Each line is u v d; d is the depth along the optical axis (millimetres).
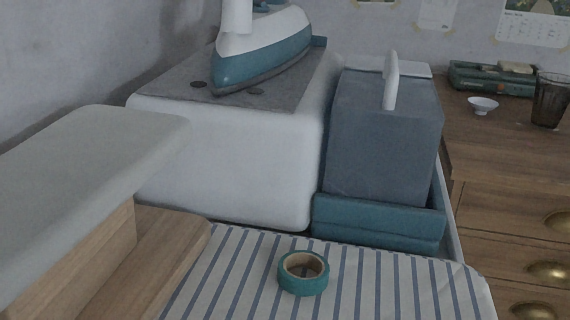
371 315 370
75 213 266
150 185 494
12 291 223
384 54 1738
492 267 984
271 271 409
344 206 463
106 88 561
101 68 545
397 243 470
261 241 447
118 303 342
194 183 483
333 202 464
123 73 596
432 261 437
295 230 490
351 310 374
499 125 1119
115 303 341
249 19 479
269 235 457
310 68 575
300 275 407
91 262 333
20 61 414
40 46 437
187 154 470
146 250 398
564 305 993
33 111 440
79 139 347
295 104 455
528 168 915
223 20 477
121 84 595
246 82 481
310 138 441
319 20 1728
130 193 315
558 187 870
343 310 373
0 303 217
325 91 521
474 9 1618
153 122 385
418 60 1726
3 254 227
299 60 606
